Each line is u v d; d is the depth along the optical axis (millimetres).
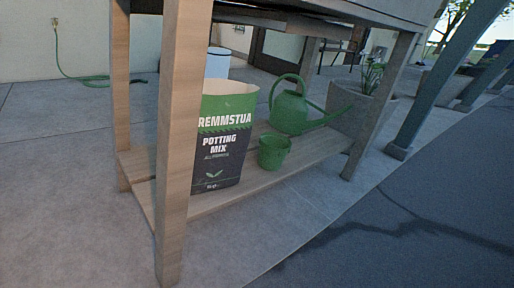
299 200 1064
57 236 761
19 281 617
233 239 844
